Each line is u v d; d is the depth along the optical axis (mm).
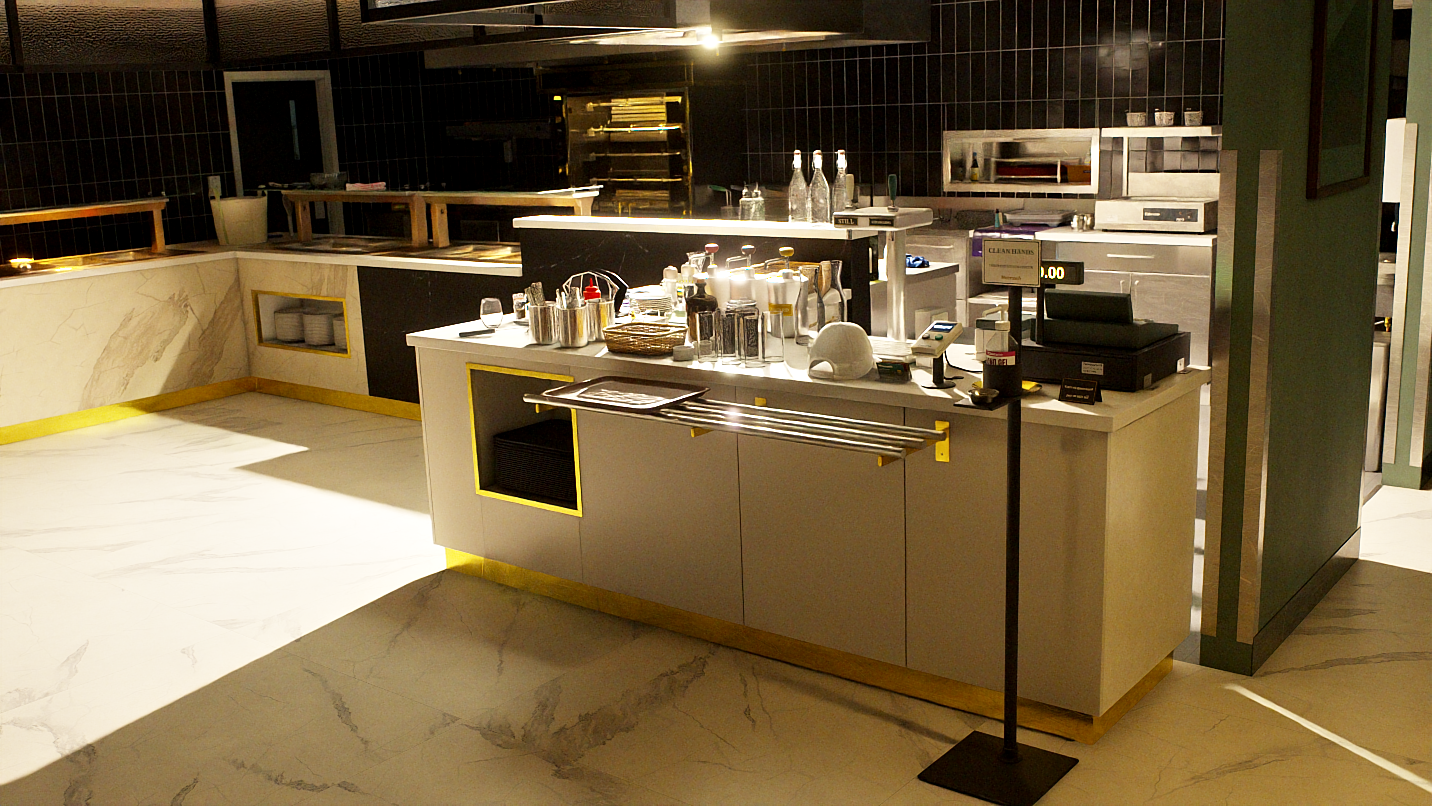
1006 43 8163
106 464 6868
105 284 7753
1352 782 3264
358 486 6275
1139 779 3331
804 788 3361
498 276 6916
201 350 8279
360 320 7720
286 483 6375
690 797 3340
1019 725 3643
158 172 9803
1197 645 4114
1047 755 3445
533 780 3455
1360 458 4666
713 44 8055
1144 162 7776
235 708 3943
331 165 10962
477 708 3887
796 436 3497
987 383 3156
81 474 6688
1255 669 3901
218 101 10115
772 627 4090
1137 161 7801
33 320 7449
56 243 9272
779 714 3775
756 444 3990
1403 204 5386
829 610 3939
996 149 9000
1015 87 8184
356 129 11113
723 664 4127
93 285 7698
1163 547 3686
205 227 10146
